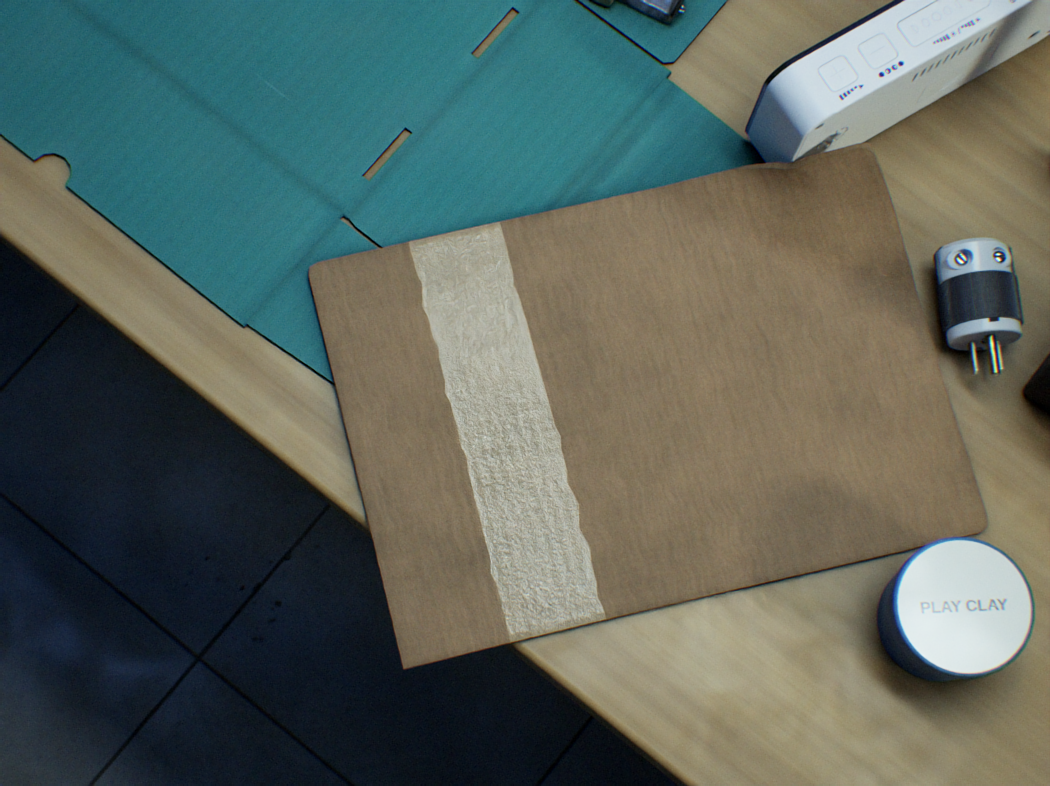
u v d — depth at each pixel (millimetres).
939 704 890
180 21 968
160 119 953
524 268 933
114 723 1623
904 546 905
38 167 948
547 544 900
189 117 954
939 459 917
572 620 891
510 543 900
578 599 894
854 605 901
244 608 1653
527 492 906
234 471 1685
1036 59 979
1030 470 921
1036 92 974
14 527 1666
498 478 908
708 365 924
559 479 908
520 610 891
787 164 914
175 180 945
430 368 919
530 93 963
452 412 914
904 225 953
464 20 973
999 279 906
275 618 1651
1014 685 893
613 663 890
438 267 932
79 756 1615
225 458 1688
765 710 887
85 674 1634
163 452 1687
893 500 911
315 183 947
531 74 966
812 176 914
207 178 946
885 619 876
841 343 930
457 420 914
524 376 919
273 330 926
